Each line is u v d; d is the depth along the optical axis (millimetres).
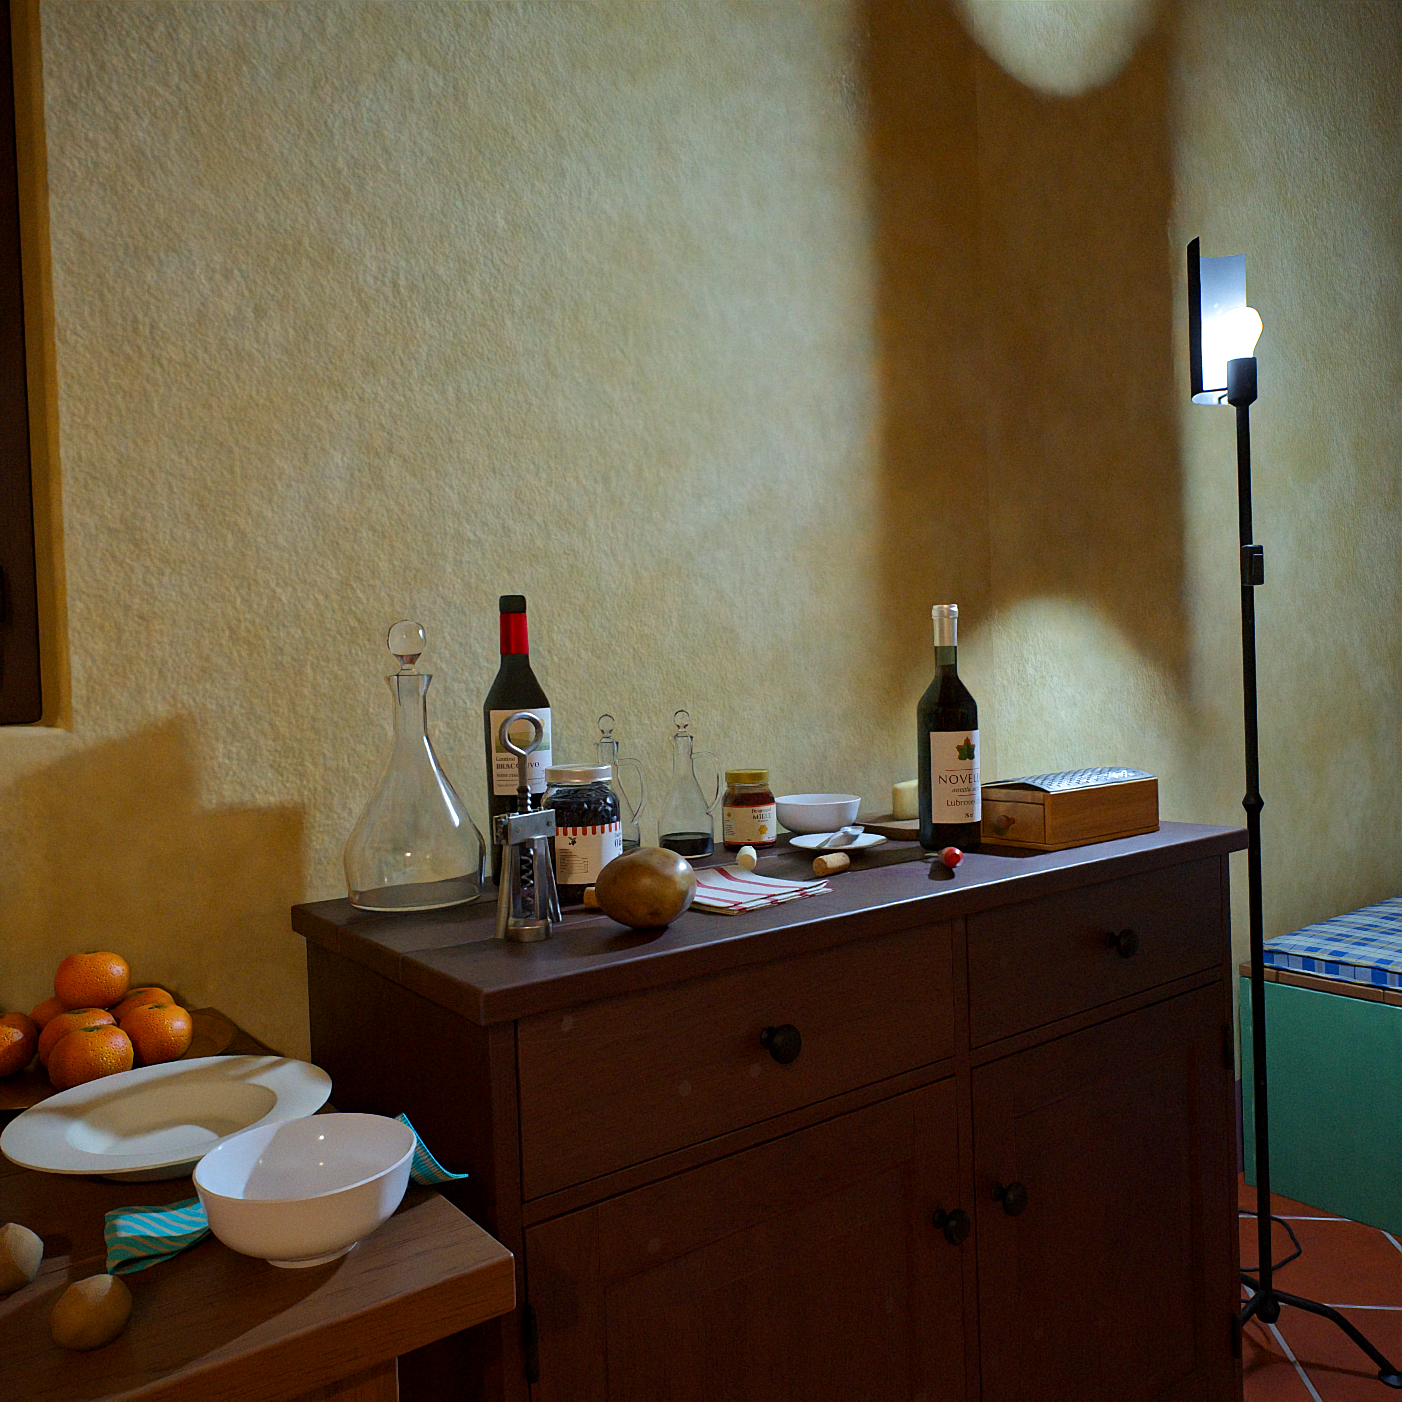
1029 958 1253
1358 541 2721
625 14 1482
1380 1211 2124
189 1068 866
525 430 1391
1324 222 2628
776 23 1636
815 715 1673
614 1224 930
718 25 1573
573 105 1434
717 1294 994
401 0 1300
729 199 1583
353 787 1261
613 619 1465
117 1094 823
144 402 1137
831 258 1698
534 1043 887
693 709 1541
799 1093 1051
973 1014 1197
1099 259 2102
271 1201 589
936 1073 1163
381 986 1039
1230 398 1720
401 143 1299
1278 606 2490
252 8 1202
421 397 1311
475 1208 897
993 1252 1214
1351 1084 2156
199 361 1168
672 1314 965
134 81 1133
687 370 1538
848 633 1714
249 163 1199
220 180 1181
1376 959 2145
